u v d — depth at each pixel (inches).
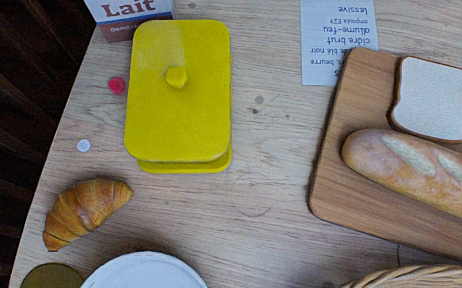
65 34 62.80
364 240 15.89
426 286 14.15
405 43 18.77
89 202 14.82
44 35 62.86
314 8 19.40
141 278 14.74
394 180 14.65
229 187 16.64
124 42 18.95
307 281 15.42
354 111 16.88
